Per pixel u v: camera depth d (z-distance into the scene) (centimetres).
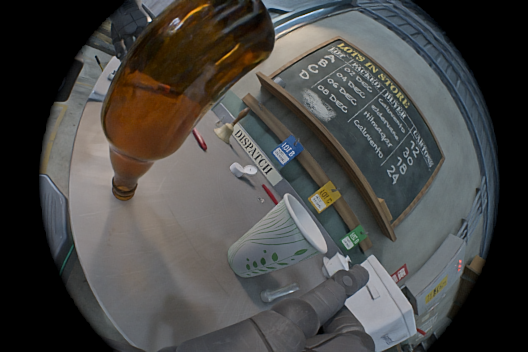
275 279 17.3
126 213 6.8
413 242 41.3
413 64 29.7
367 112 45.3
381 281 23.6
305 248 9.8
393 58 35.1
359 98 45.5
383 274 25.2
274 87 47.7
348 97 47.0
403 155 41.5
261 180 51.0
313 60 49.0
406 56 30.2
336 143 43.4
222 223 17.9
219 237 15.5
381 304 16.7
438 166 32.8
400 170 42.5
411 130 38.4
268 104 59.3
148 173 11.4
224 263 13.0
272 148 60.2
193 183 18.1
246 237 13.6
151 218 9.1
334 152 48.6
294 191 55.9
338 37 41.8
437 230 34.5
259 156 58.8
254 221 25.8
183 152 20.4
